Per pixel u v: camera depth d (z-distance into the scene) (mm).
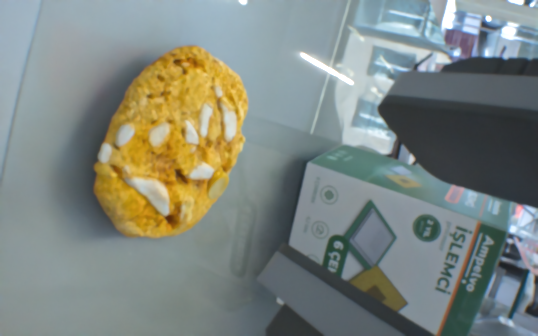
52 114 122
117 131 124
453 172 77
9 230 119
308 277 61
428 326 246
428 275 241
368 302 52
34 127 118
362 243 256
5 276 122
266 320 321
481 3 3878
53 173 128
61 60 119
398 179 262
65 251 140
